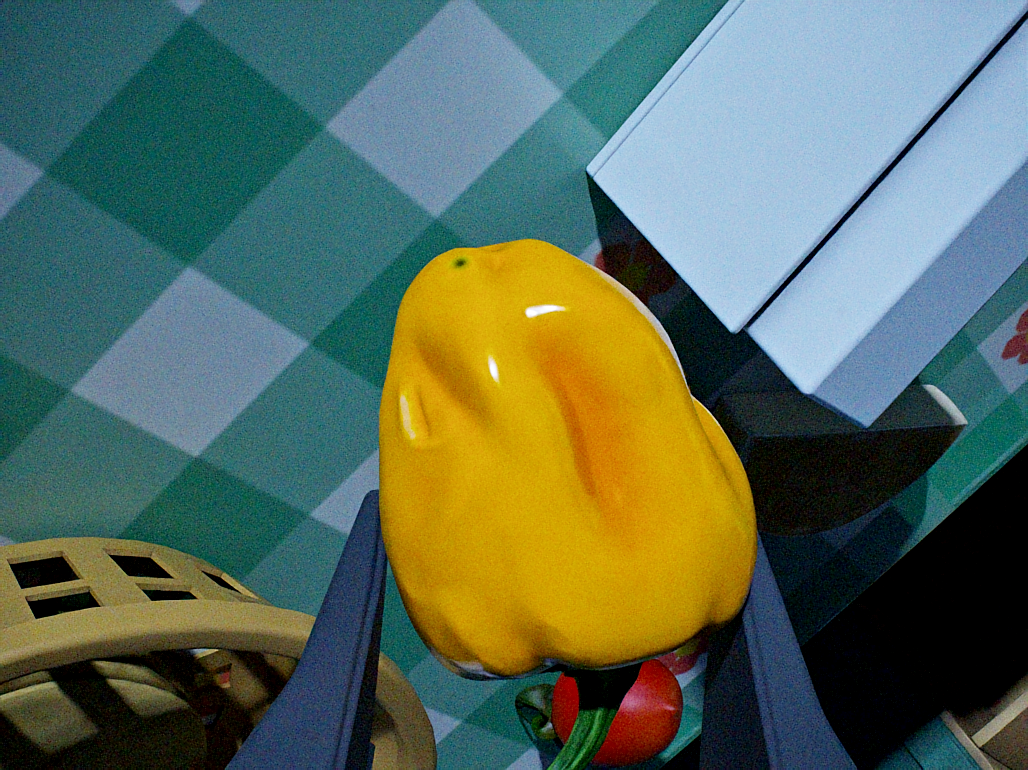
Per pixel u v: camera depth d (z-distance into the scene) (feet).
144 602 1.477
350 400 1.785
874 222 1.476
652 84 1.684
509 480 0.467
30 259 1.450
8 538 1.671
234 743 2.093
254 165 1.505
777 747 0.492
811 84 1.542
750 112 1.583
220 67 1.413
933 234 1.429
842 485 2.247
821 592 2.644
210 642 1.506
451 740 2.389
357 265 1.655
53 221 1.435
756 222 1.537
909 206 1.455
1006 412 2.544
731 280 1.536
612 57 1.631
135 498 1.724
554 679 2.412
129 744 1.821
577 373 0.478
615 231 1.809
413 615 0.511
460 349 0.471
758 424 2.088
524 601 0.472
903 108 1.461
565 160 1.697
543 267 0.483
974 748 5.927
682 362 2.033
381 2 1.450
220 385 1.674
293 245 1.595
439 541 0.480
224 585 1.864
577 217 1.765
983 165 1.415
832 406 1.509
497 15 1.524
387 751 1.897
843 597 2.697
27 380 1.543
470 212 1.682
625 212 1.656
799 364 1.485
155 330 1.581
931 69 1.452
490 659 0.491
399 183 1.608
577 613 0.473
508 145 1.644
